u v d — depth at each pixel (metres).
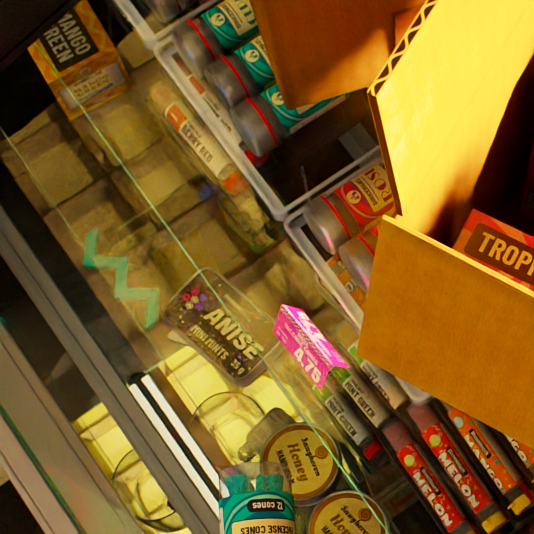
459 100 0.327
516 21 0.343
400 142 0.300
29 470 0.471
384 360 0.378
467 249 0.397
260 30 0.500
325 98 0.511
